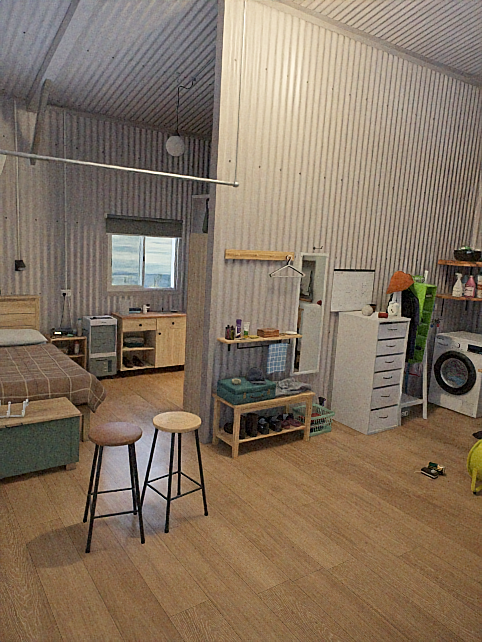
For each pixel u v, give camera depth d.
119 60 4.716
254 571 2.735
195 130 6.435
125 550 2.851
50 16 4.050
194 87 5.336
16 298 5.504
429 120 5.329
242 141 4.079
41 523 3.067
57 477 3.630
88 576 2.627
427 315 5.163
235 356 4.399
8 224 5.474
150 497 3.424
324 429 4.732
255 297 4.417
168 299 6.729
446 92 5.406
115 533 3.003
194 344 4.722
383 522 3.295
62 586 2.548
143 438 4.388
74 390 4.080
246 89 4.016
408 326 4.854
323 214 4.719
